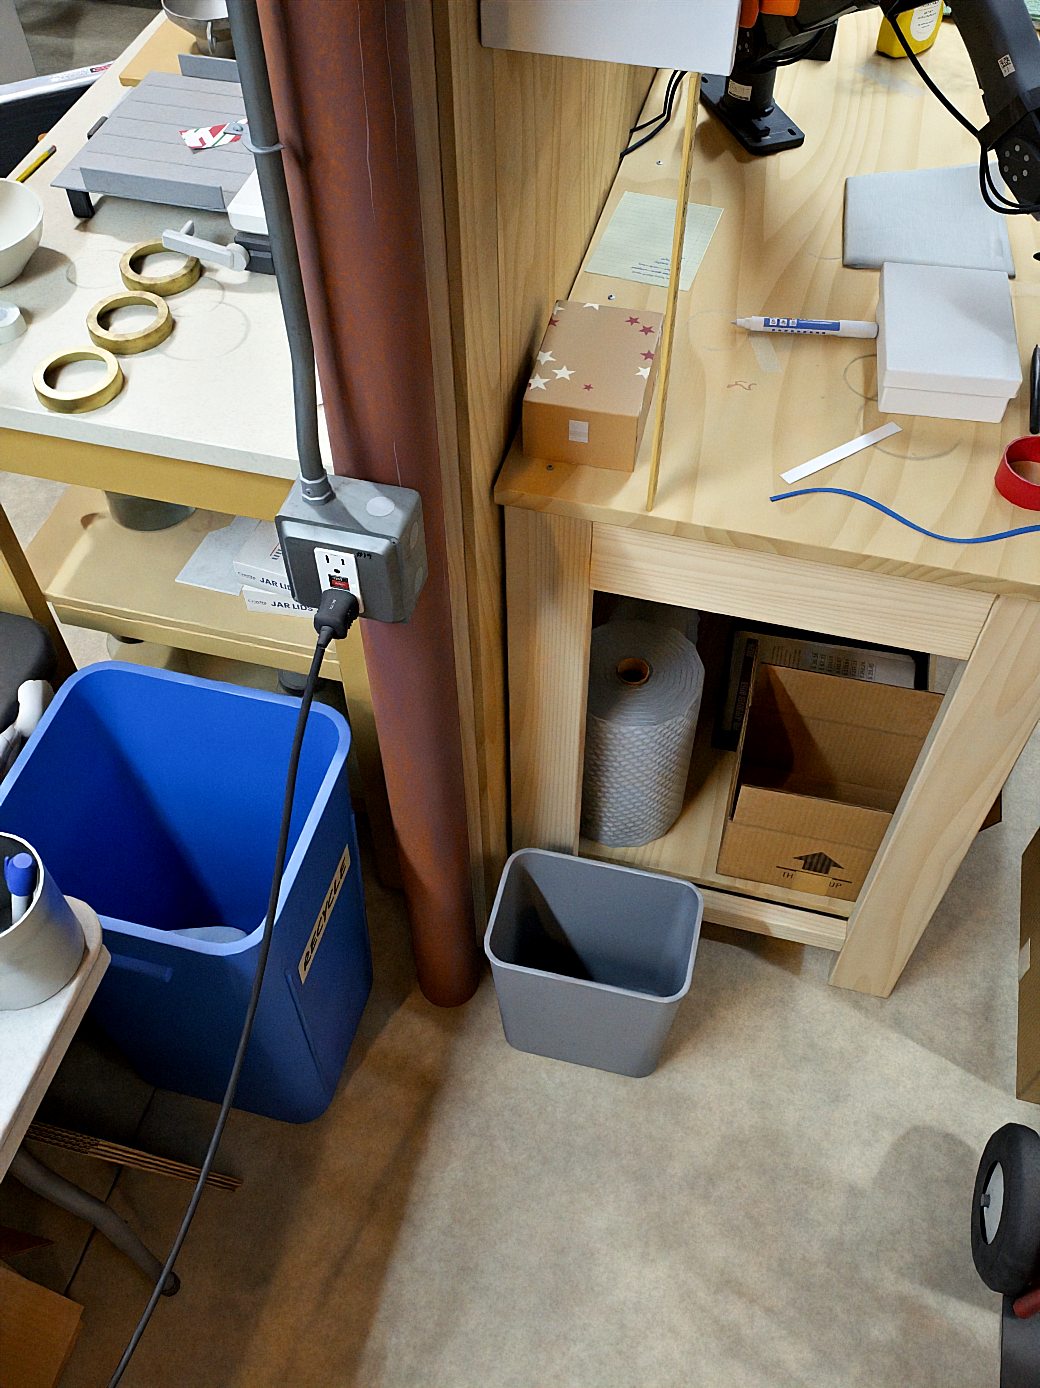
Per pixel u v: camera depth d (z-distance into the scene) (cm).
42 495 248.8
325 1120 173.6
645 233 145.6
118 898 164.2
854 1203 166.5
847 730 177.8
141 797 163.8
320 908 145.2
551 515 124.0
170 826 170.4
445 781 137.6
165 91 156.5
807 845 167.3
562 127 120.4
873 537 115.9
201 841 172.5
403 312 89.8
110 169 145.7
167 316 133.9
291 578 102.6
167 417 126.7
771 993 184.5
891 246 141.9
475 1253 163.0
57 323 136.1
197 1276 161.6
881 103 163.1
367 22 73.5
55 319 136.6
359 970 173.7
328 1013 160.9
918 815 147.0
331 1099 174.4
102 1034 181.3
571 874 165.5
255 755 152.0
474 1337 157.1
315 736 145.5
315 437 93.3
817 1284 160.5
